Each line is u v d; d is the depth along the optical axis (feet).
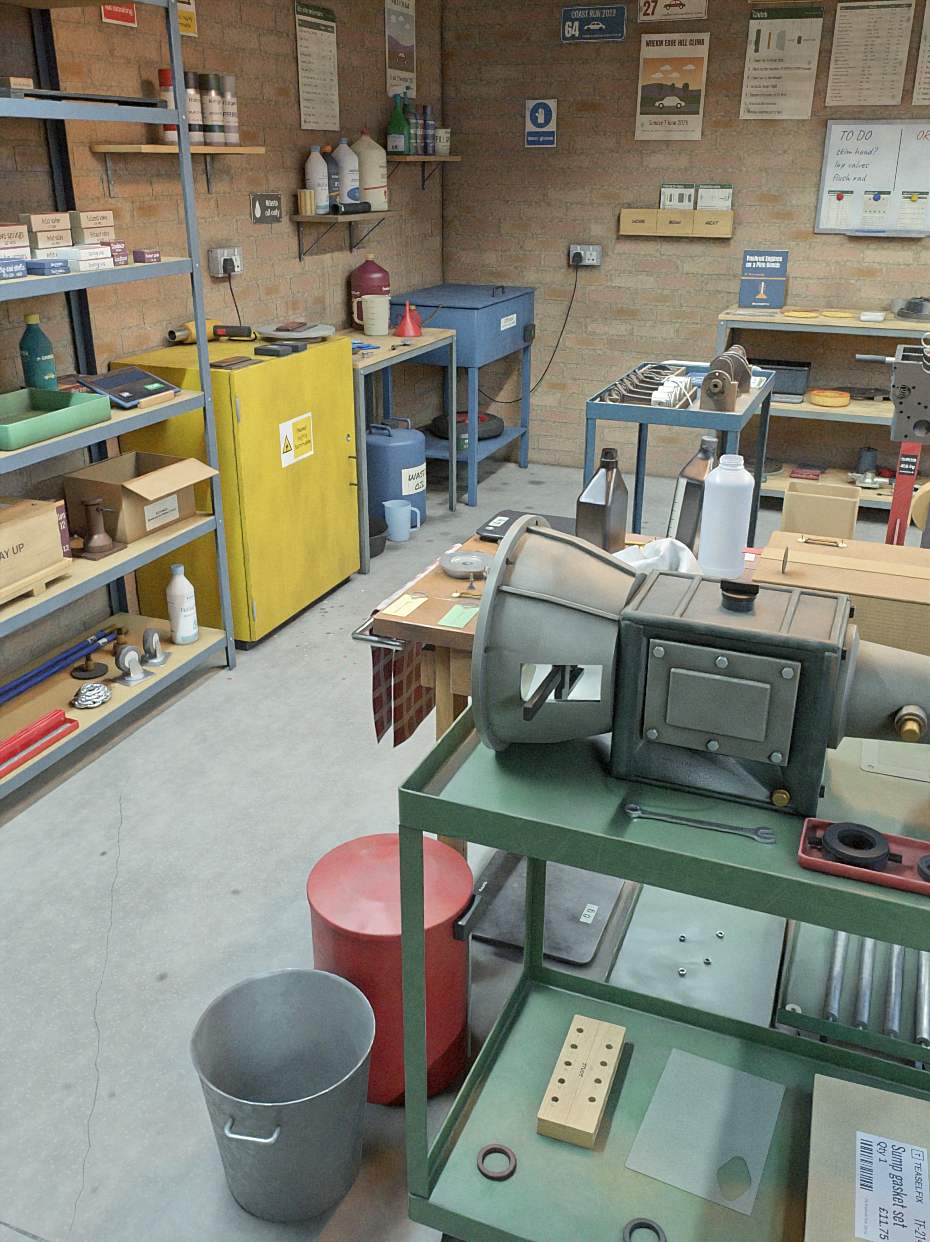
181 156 9.193
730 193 15.641
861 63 14.538
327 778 9.081
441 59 16.606
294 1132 4.960
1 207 9.195
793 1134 5.226
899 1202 4.742
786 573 5.229
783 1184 4.971
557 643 3.989
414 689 6.822
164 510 9.963
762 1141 5.185
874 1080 5.535
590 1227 4.767
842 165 15.044
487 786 4.193
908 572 5.236
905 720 3.722
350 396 12.404
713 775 4.077
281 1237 5.217
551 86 16.152
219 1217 5.314
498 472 17.967
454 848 6.430
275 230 13.090
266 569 11.267
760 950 7.109
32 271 8.031
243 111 12.138
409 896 4.132
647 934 7.252
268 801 8.753
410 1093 4.540
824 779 4.249
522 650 4.002
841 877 3.668
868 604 4.999
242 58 11.979
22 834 8.314
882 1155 4.966
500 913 7.342
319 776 9.110
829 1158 4.950
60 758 8.812
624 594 4.063
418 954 4.226
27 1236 5.216
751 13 14.809
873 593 4.991
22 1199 5.402
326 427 11.993
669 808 4.055
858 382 16.043
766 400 11.902
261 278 12.973
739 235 15.922
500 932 7.161
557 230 16.895
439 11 16.282
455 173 17.171
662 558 5.959
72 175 9.893
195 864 7.969
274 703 10.327
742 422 9.872
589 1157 5.102
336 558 12.692
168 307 11.441
